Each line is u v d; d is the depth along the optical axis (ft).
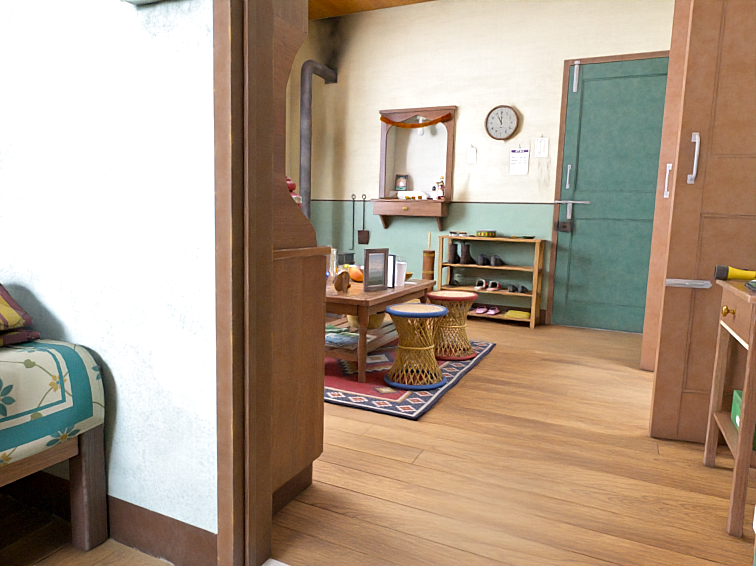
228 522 3.696
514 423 7.064
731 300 5.283
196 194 3.553
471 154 14.485
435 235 15.183
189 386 3.762
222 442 3.644
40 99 4.135
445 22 14.441
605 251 13.313
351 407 7.476
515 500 5.108
